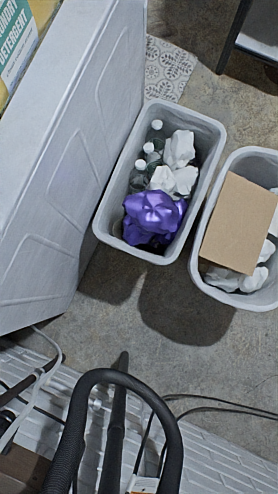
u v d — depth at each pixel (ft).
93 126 2.502
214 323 4.917
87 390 2.802
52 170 2.112
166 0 5.340
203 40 5.281
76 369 4.875
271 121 5.165
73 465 1.870
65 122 1.988
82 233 3.668
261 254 3.950
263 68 5.238
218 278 4.061
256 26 4.501
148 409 4.561
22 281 2.471
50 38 1.872
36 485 1.980
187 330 4.912
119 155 3.783
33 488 1.950
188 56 5.221
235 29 4.328
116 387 3.522
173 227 3.518
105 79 2.319
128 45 2.455
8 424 2.142
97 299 4.957
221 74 5.215
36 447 2.614
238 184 3.653
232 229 3.664
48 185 2.149
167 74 5.199
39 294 3.073
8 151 1.820
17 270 2.277
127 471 2.844
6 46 1.569
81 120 2.219
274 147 5.131
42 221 2.333
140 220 3.465
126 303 4.949
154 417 4.366
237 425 4.797
